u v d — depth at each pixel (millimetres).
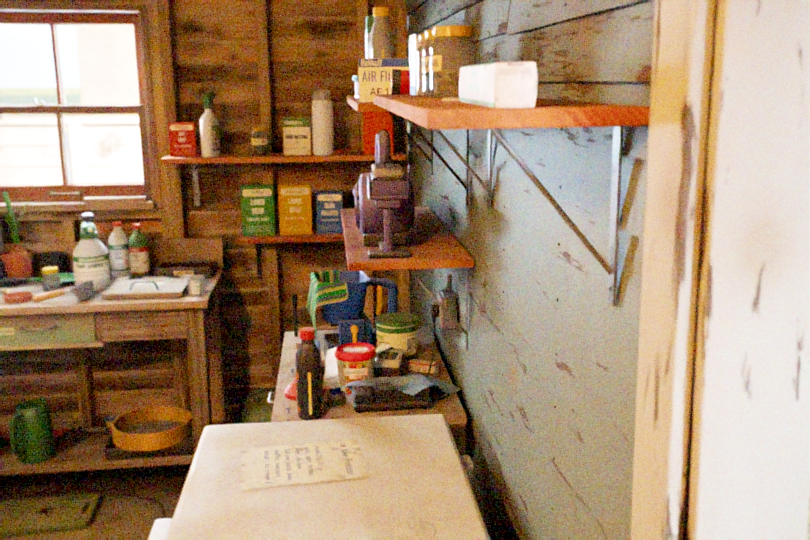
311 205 3719
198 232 3686
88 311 3063
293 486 1674
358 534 1496
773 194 793
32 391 3751
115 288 3187
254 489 1664
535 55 1449
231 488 1669
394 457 1797
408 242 2278
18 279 3328
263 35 3467
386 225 2067
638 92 993
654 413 892
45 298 3080
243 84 3585
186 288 3245
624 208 1031
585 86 1194
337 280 2812
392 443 1866
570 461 1312
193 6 3507
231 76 3577
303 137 3427
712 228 795
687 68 788
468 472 1825
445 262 2052
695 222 812
